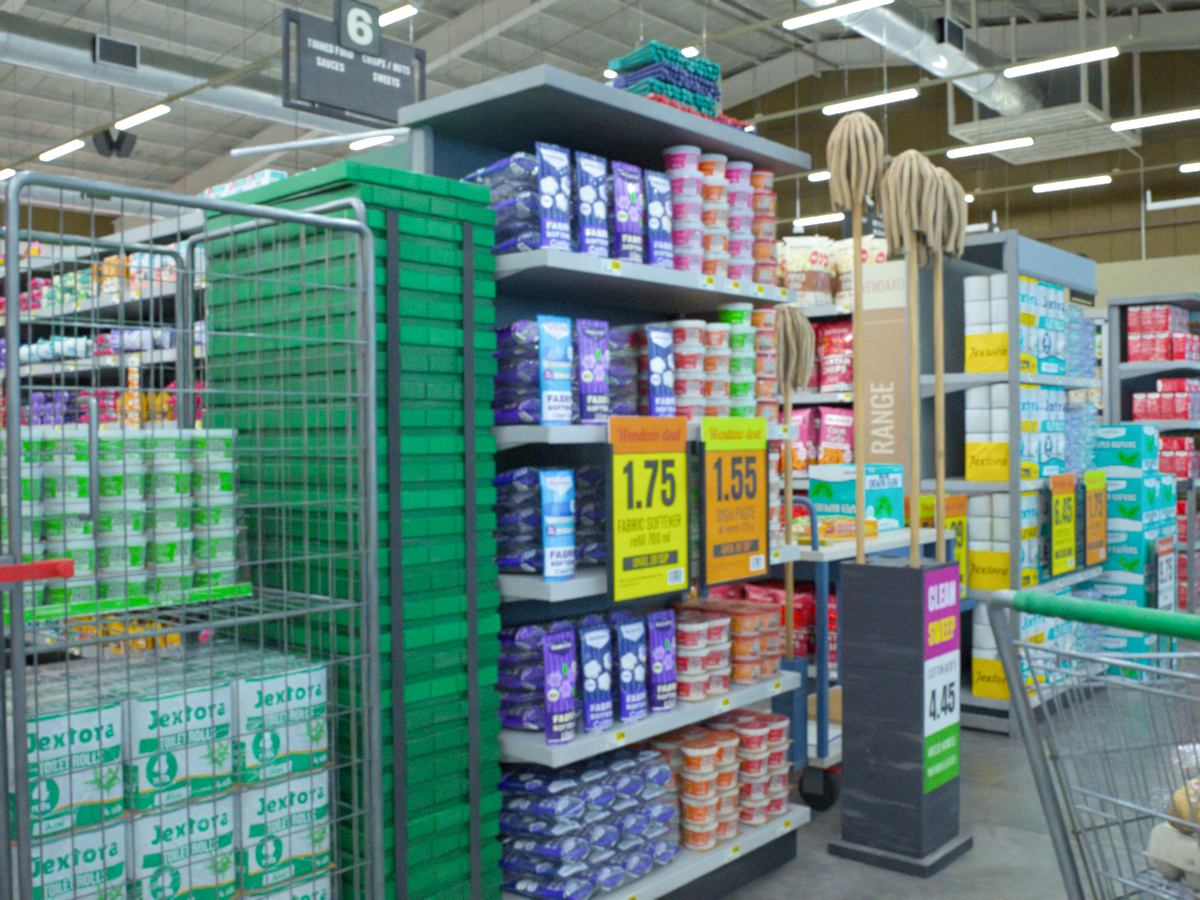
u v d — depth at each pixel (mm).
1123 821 1665
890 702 3229
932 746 3213
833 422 5234
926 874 3129
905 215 3147
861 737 3291
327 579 2373
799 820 3261
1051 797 1628
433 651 2454
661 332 2899
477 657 2535
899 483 4421
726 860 2984
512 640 2683
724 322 3172
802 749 3631
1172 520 5724
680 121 2841
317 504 2324
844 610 3323
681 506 2811
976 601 4648
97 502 1740
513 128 2837
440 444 2462
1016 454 4534
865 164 3246
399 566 2371
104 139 16402
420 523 2425
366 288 2198
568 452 3240
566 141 2970
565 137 2930
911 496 3215
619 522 2633
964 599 4638
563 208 2596
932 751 3213
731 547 2973
